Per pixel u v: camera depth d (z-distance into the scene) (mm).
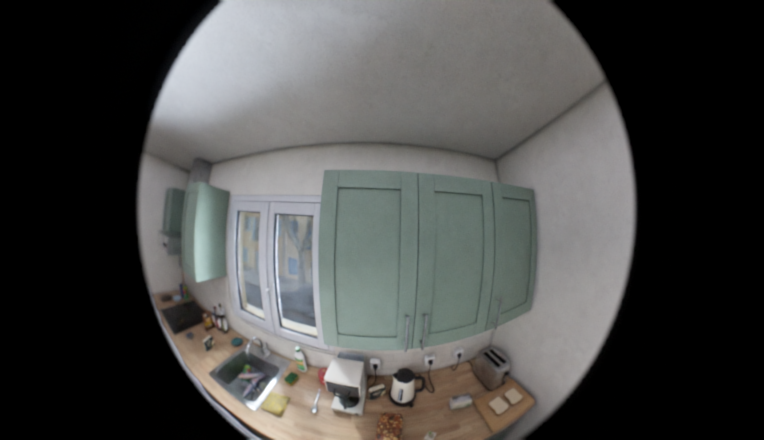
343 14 210
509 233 573
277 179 878
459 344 762
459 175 945
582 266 248
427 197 566
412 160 940
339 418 326
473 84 422
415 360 736
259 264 787
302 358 627
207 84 205
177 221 528
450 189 576
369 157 928
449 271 537
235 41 144
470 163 966
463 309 515
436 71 407
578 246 291
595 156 185
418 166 936
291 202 870
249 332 666
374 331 488
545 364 241
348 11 203
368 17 228
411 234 543
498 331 722
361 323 491
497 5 112
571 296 268
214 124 436
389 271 528
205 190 563
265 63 287
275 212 850
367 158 927
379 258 533
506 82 352
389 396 509
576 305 223
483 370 521
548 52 142
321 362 695
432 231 549
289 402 323
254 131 646
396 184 567
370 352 736
